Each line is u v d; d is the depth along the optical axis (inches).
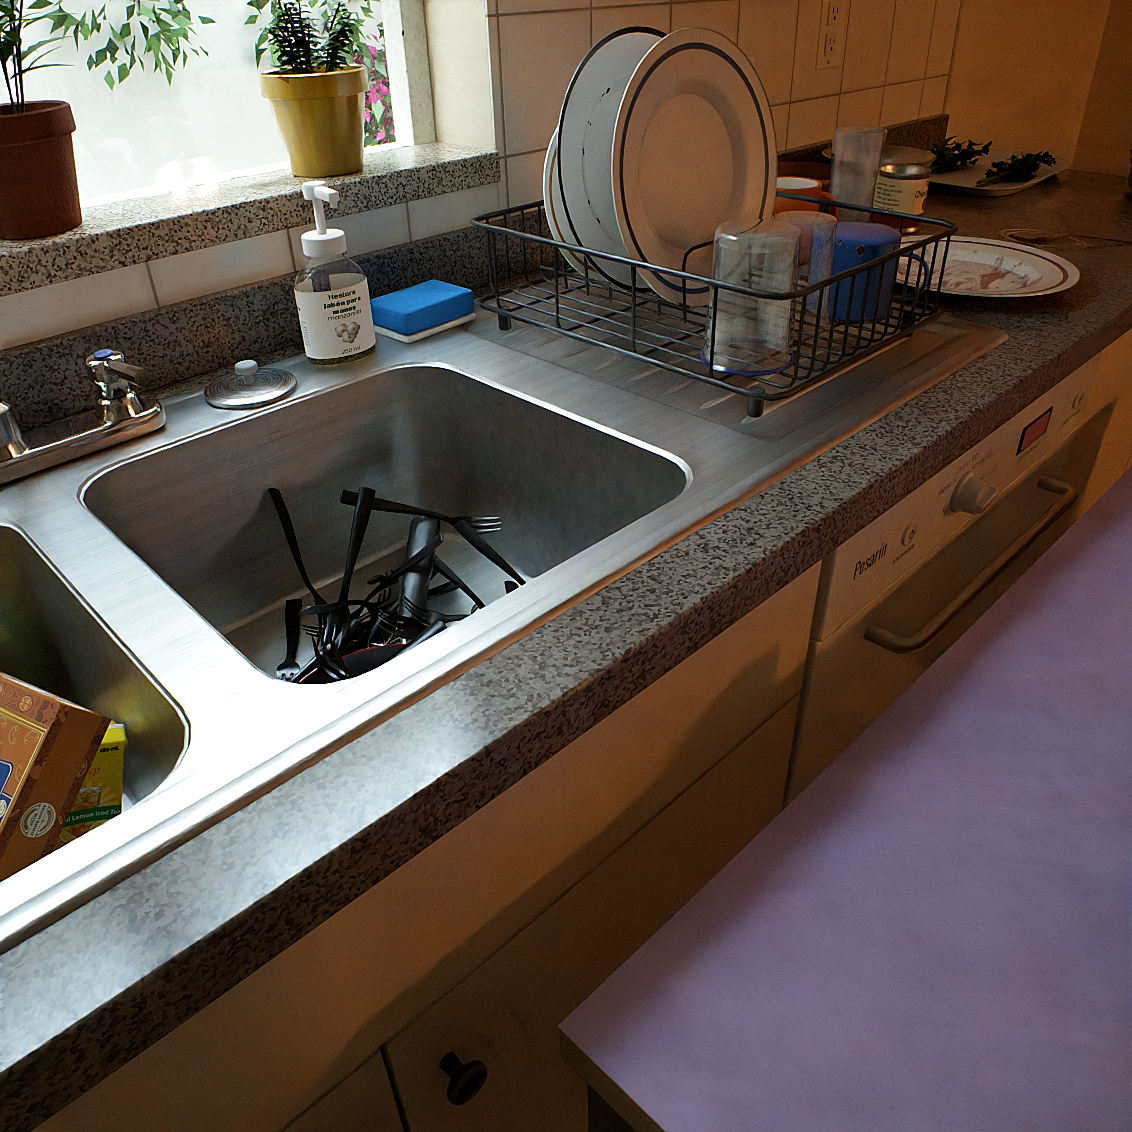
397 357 35.96
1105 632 29.24
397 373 35.42
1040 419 37.99
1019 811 23.29
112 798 23.90
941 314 38.44
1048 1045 18.20
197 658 20.67
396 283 40.09
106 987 14.05
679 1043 18.56
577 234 34.53
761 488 26.57
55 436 29.01
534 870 23.20
